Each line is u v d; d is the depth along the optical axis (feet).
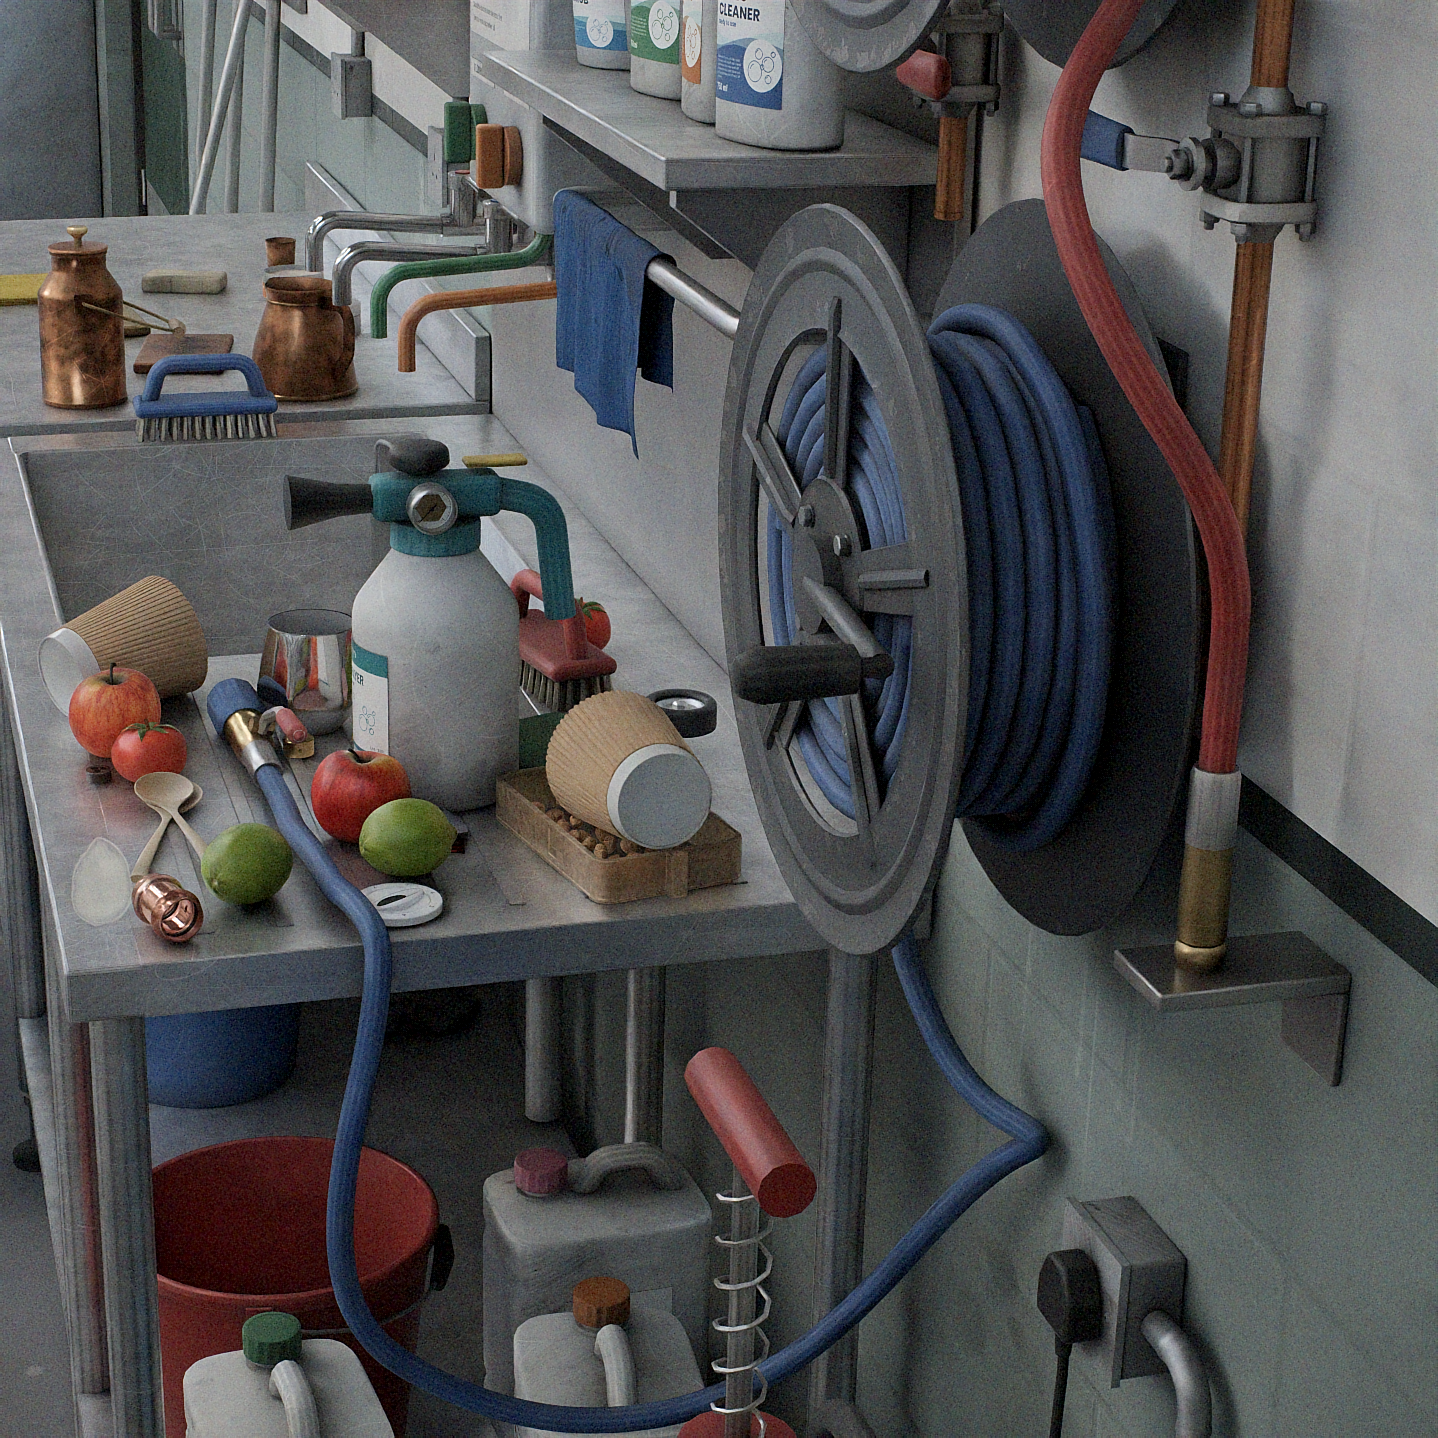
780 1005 8.164
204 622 10.782
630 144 6.332
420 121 12.295
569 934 6.600
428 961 6.522
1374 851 4.807
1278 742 5.113
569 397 9.837
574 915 6.636
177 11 23.608
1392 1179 4.826
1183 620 5.044
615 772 6.680
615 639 8.532
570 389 9.815
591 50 7.414
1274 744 5.129
